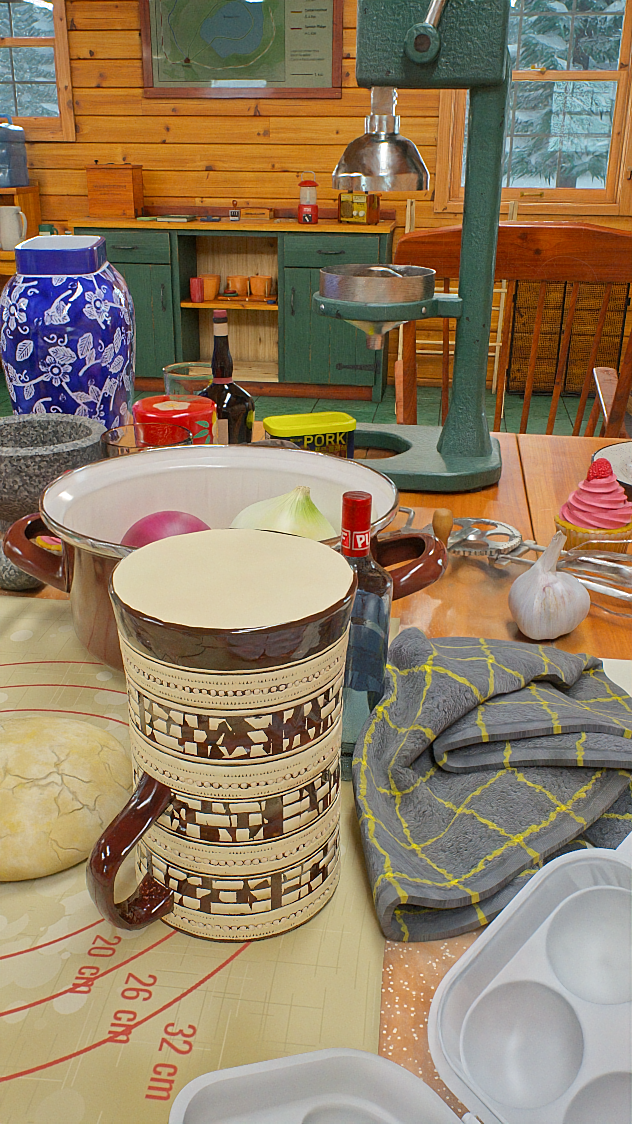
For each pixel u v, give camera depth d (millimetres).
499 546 765
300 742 390
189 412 897
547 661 569
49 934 421
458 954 415
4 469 798
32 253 929
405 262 1930
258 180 5079
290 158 5015
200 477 740
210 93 4930
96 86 5016
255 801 391
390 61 866
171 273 4902
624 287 5021
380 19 855
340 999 390
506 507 927
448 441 998
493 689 516
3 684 615
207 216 4827
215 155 5062
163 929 425
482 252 929
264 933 418
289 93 4877
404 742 486
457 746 495
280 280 4846
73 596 617
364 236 4699
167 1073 359
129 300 1025
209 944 417
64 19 4897
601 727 490
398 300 924
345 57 4799
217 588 386
